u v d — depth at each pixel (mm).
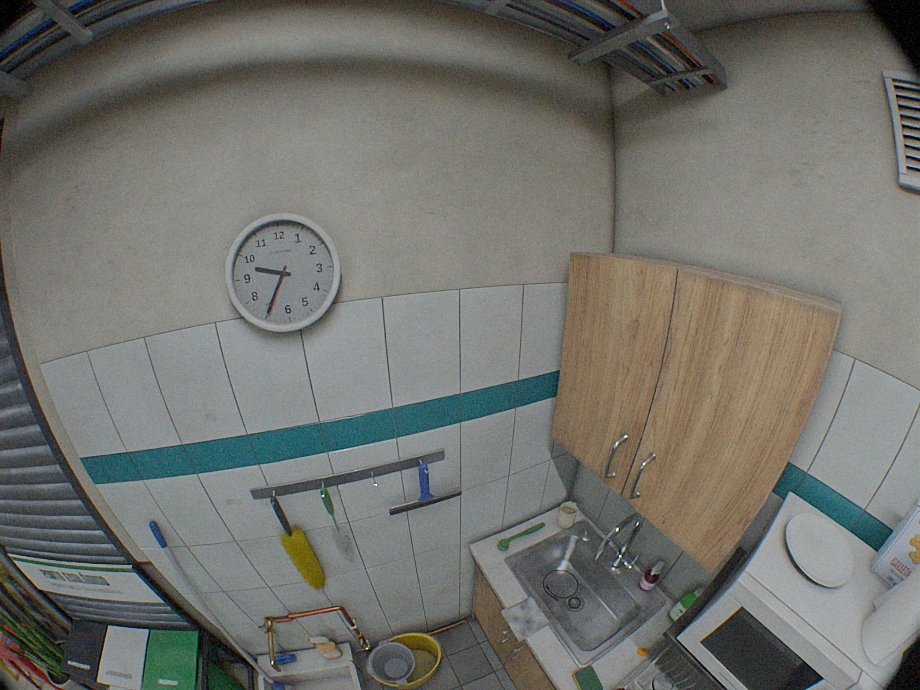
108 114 305
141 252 466
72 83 204
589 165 812
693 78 478
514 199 765
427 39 529
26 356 350
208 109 422
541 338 950
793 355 310
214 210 513
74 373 444
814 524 307
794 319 302
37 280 332
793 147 325
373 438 843
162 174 432
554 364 1010
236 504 742
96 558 575
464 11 518
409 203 674
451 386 882
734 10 240
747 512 385
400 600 1187
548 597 1033
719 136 493
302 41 437
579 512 1270
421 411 872
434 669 1087
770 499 497
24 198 242
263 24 381
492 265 808
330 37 455
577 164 797
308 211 598
